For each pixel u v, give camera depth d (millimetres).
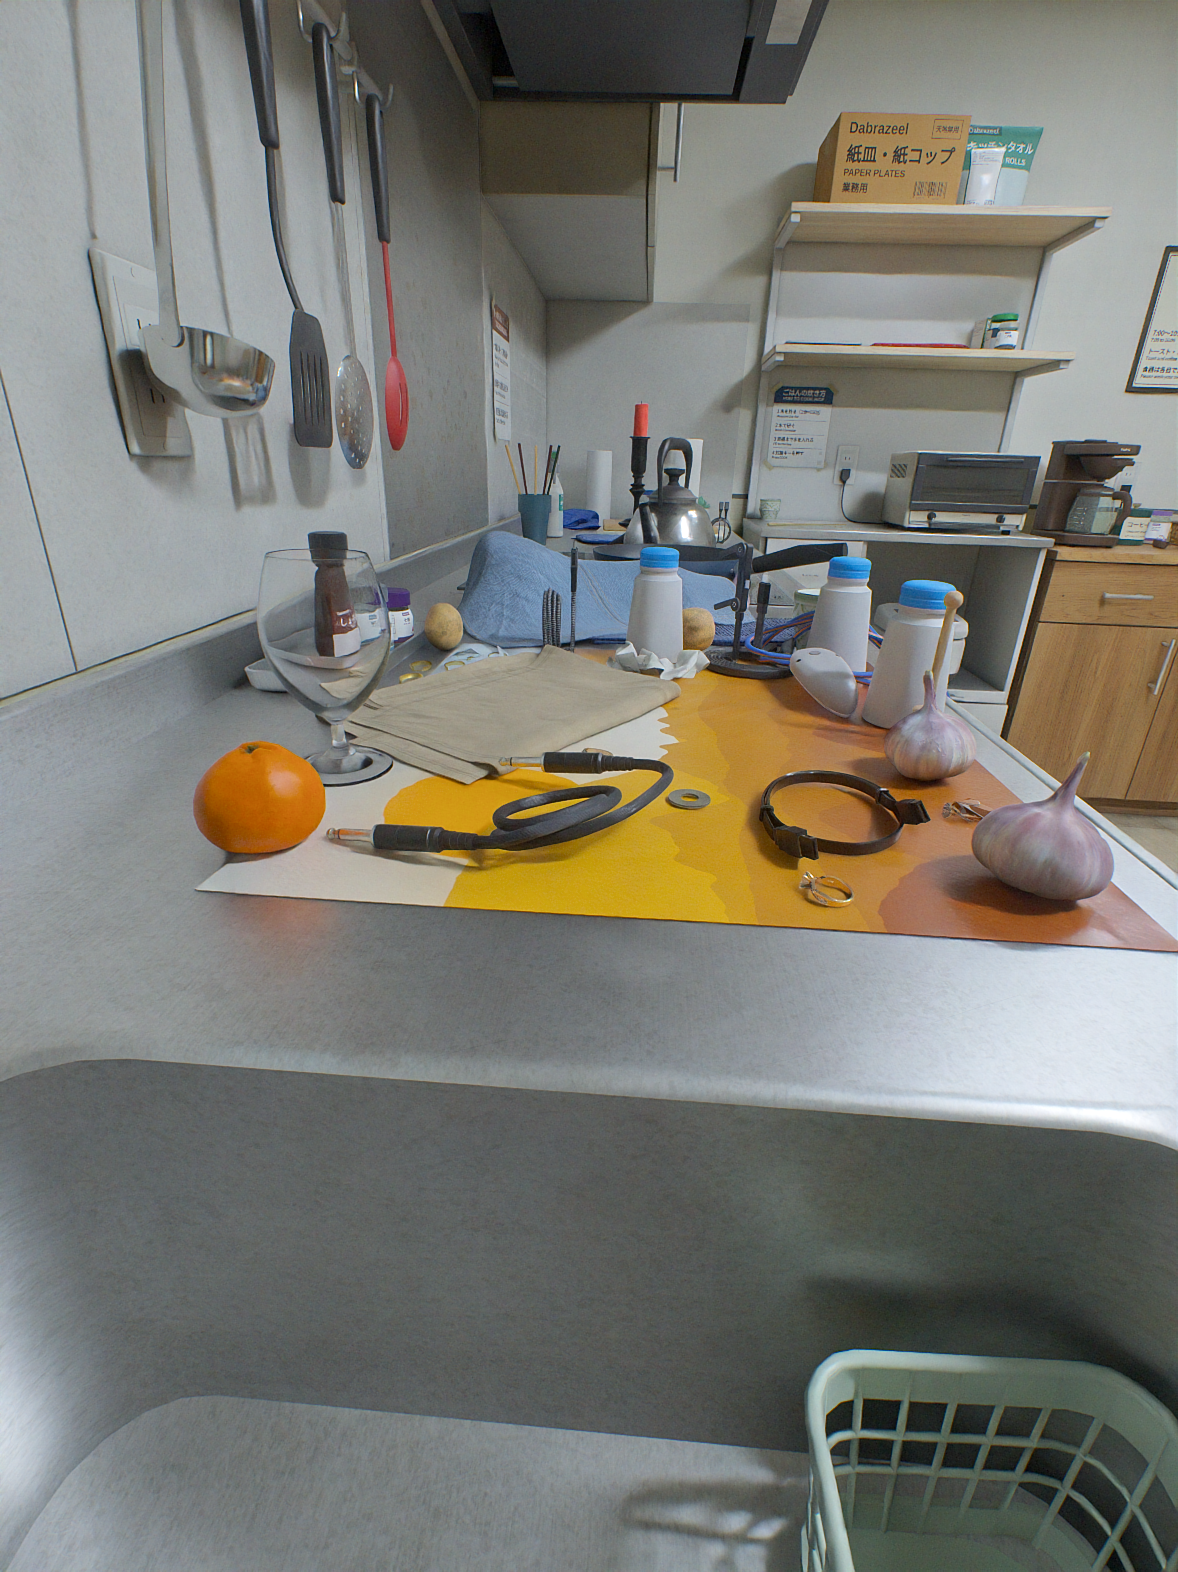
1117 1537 254
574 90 1352
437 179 1174
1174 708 2319
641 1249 268
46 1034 252
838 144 1952
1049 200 2207
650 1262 271
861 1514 281
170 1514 282
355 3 837
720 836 402
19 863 355
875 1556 276
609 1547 278
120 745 492
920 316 2322
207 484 610
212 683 594
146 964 288
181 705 556
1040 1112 235
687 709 612
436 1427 306
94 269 470
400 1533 280
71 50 447
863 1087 241
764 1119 240
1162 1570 236
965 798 460
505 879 354
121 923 313
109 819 400
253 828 347
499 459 1786
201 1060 248
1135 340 2332
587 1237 268
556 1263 274
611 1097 241
